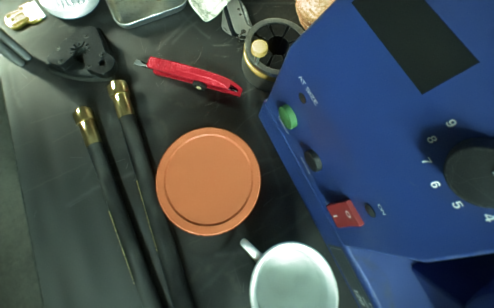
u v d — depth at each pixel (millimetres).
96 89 425
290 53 242
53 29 461
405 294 282
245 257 352
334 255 333
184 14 491
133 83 433
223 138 331
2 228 1126
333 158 243
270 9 508
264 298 317
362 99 199
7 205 1159
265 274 332
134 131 382
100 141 381
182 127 411
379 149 194
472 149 142
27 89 418
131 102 421
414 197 181
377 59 188
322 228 338
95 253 342
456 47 156
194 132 329
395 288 284
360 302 313
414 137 177
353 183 228
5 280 1061
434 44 164
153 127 408
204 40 473
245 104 432
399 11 175
